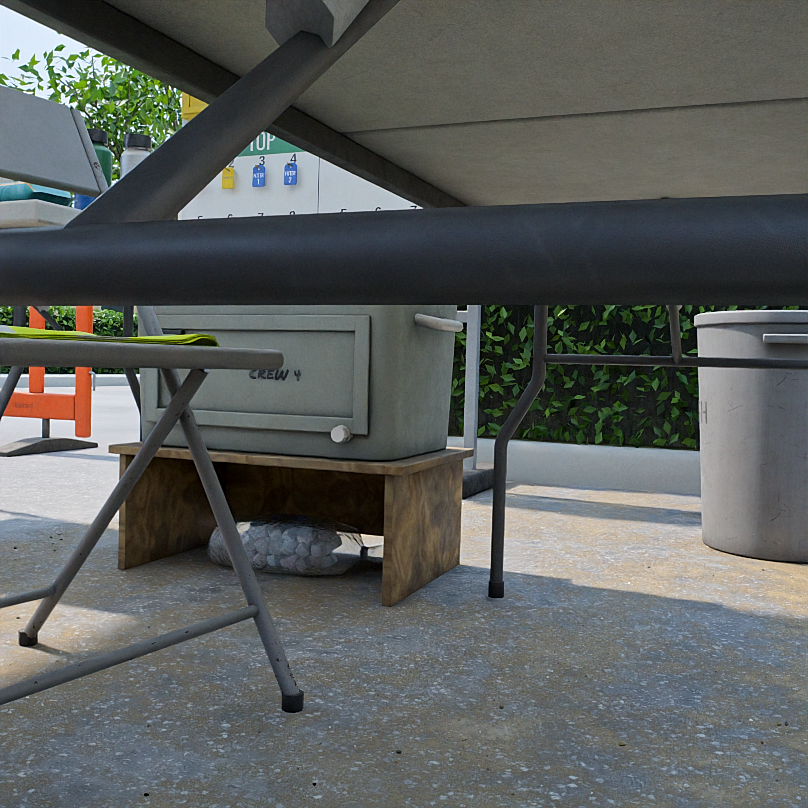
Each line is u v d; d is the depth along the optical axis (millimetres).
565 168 1127
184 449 1786
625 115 885
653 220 144
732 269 139
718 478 2184
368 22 319
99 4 622
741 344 2101
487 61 739
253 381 1735
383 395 1640
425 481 1763
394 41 699
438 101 856
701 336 2242
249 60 751
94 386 3993
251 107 251
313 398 1688
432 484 1801
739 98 816
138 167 216
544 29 665
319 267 166
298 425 1688
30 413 4115
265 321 1709
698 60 720
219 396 1766
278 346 1709
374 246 161
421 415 1779
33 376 4111
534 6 623
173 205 219
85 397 3993
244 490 2161
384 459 1654
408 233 159
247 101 250
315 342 1679
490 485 3221
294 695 1116
